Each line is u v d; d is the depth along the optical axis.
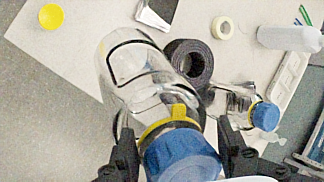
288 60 0.758
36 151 1.283
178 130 0.193
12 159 1.231
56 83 1.282
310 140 2.126
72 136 1.356
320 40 0.560
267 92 0.766
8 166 1.225
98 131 1.413
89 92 0.551
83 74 0.540
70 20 0.512
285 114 2.063
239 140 0.172
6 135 1.204
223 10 0.663
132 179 0.168
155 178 0.175
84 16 0.522
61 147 1.338
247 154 0.152
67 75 0.526
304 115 2.200
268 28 0.681
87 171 1.418
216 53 0.673
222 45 0.677
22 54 1.189
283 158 2.159
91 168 1.426
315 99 2.250
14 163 1.238
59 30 0.506
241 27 0.696
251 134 0.775
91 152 1.413
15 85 1.195
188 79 0.588
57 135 1.320
